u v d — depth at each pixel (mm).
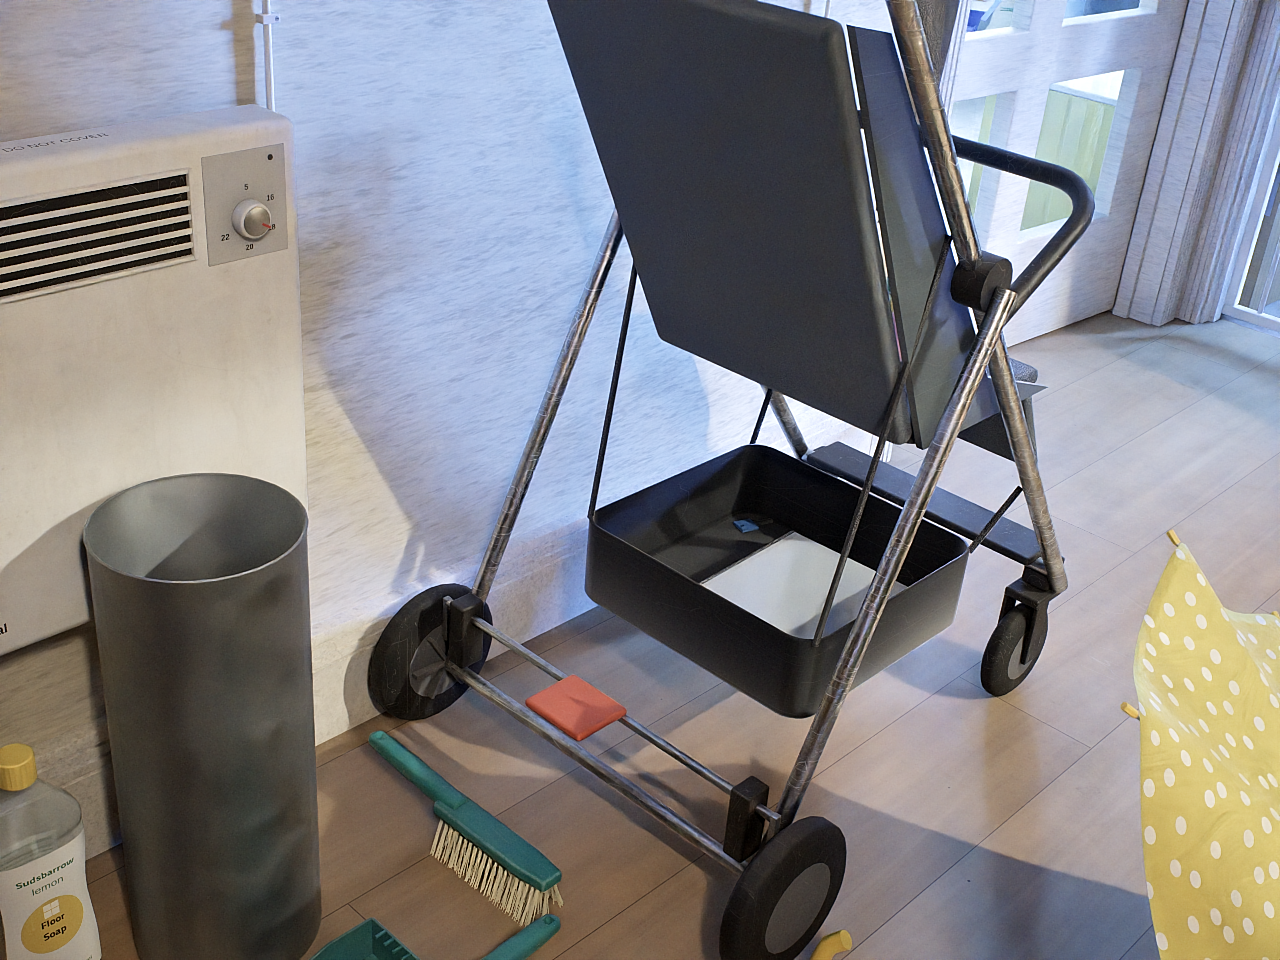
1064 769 1752
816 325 1391
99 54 1205
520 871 1458
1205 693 1120
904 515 1364
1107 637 2008
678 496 1777
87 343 1203
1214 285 3040
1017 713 1842
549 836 1586
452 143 1512
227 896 1317
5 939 1285
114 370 1231
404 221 1506
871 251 1264
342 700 1690
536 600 1880
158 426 1284
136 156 1170
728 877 1552
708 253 1433
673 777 1686
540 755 1702
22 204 1117
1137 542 2243
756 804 1394
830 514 1806
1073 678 1917
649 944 1463
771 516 1875
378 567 1674
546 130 1600
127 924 1434
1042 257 1471
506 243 1622
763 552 1737
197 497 1310
